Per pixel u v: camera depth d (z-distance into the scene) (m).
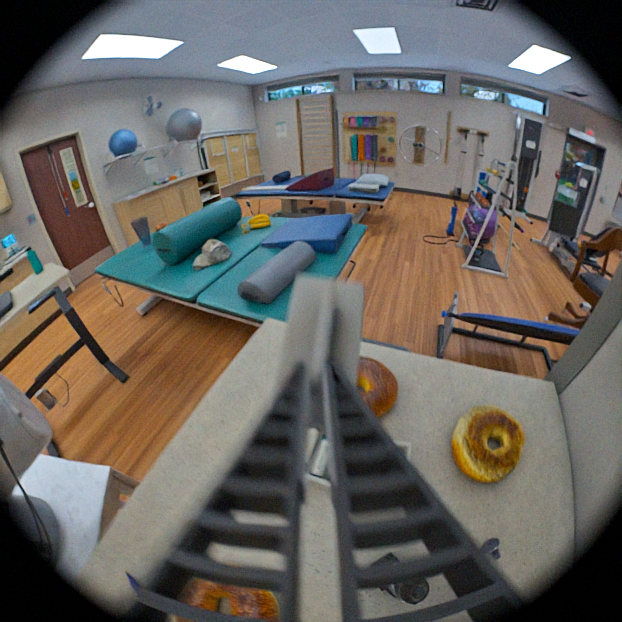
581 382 0.205
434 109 3.681
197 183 3.708
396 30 1.858
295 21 1.733
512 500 0.163
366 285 2.100
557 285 1.945
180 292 1.182
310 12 1.536
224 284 1.206
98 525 0.232
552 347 1.324
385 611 0.106
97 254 2.879
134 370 1.451
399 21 1.611
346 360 0.123
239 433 0.270
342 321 0.133
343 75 3.880
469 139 3.751
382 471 0.057
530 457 0.194
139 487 0.202
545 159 3.143
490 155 3.738
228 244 1.628
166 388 1.340
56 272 0.911
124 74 1.963
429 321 1.687
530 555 0.107
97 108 1.970
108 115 2.176
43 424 0.237
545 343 1.366
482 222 2.002
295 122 4.970
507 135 3.302
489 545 0.130
